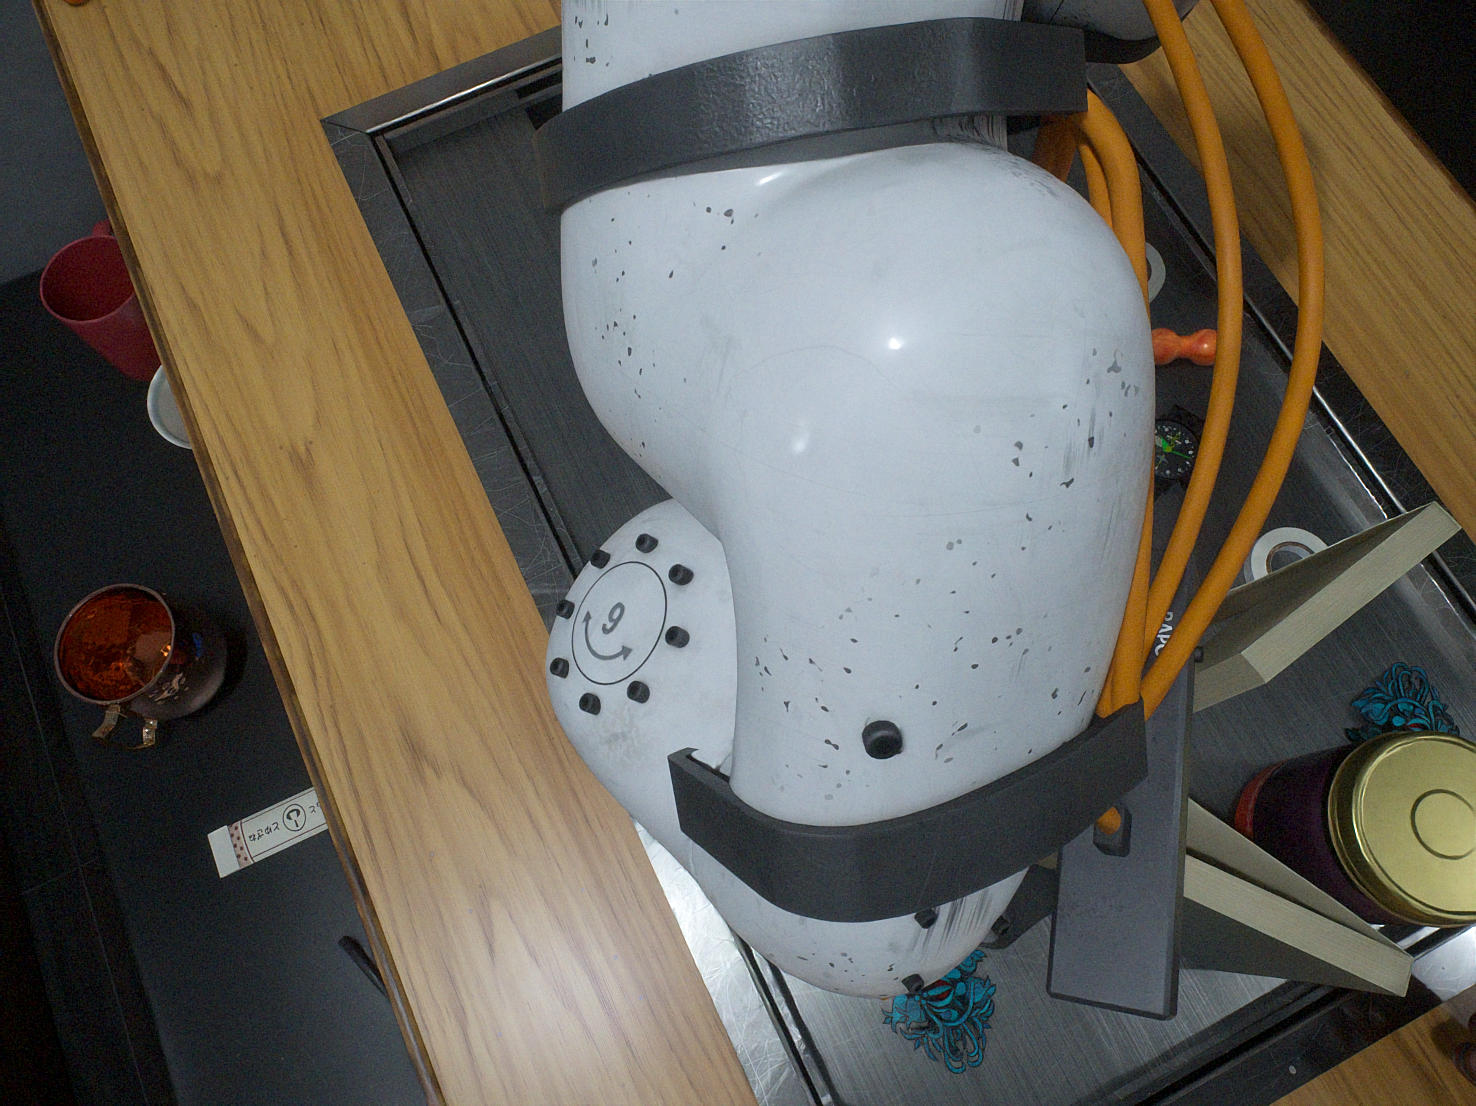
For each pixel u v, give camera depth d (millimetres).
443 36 702
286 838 805
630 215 175
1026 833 189
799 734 175
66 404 925
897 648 162
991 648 167
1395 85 1009
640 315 178
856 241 151
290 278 647
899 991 220
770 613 168
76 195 985
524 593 584
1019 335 147
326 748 560
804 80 153
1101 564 172
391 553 592
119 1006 1173
